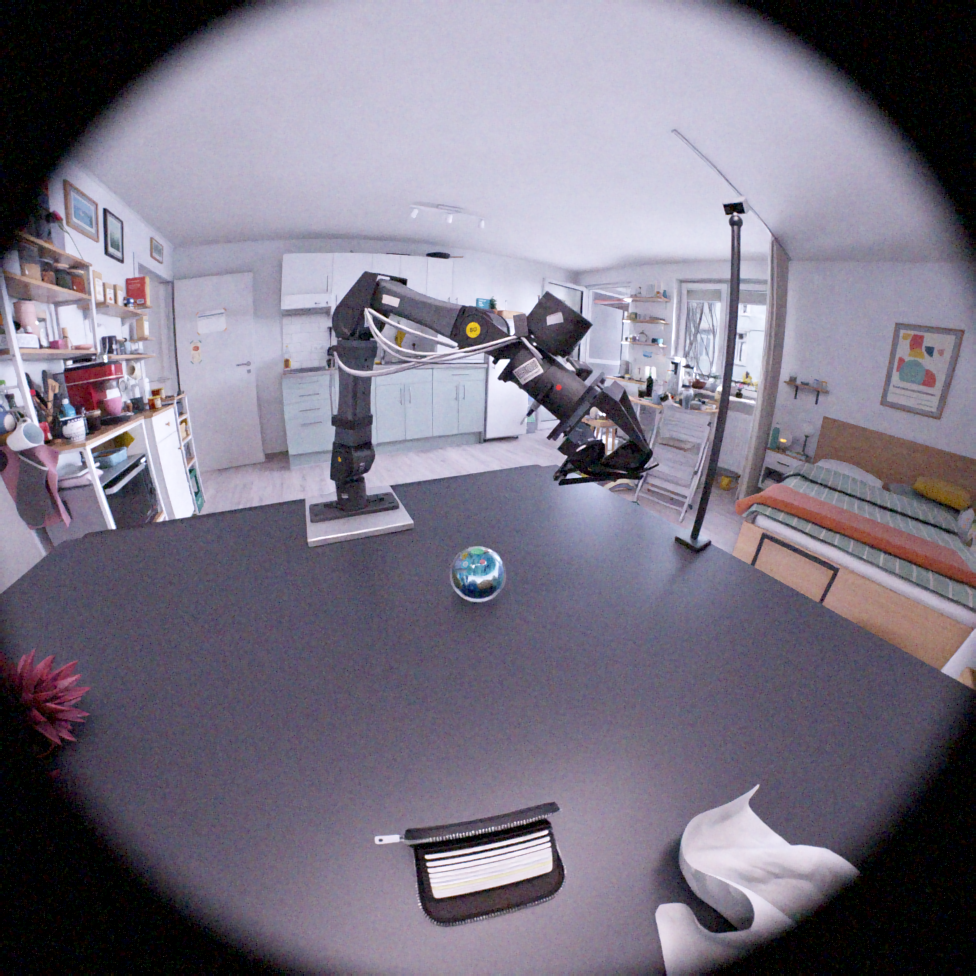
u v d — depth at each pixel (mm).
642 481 2622
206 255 2315
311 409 2947
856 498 1504
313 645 377
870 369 1822
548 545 643
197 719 238
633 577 547
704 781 217
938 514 1173
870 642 325
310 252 2873
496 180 1885
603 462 447
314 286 2789
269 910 115
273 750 235
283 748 240
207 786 181
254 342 2832
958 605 617
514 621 453
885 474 1809
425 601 483
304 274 2693
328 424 3118
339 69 762
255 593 448
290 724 267
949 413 1348
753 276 2539
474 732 292
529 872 149
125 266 1368
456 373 3630
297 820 180
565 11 553
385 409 3371
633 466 464
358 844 173
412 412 3529
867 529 1080
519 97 1001
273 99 842
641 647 399
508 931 124
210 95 719
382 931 118
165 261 1971
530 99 1011
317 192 1831
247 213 1897
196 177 1231
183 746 206
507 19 598
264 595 448
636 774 238
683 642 400
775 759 218
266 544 579
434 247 3520
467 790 231
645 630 429
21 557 693
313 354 3293
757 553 1306
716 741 255
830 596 1037
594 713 311
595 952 109
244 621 390
